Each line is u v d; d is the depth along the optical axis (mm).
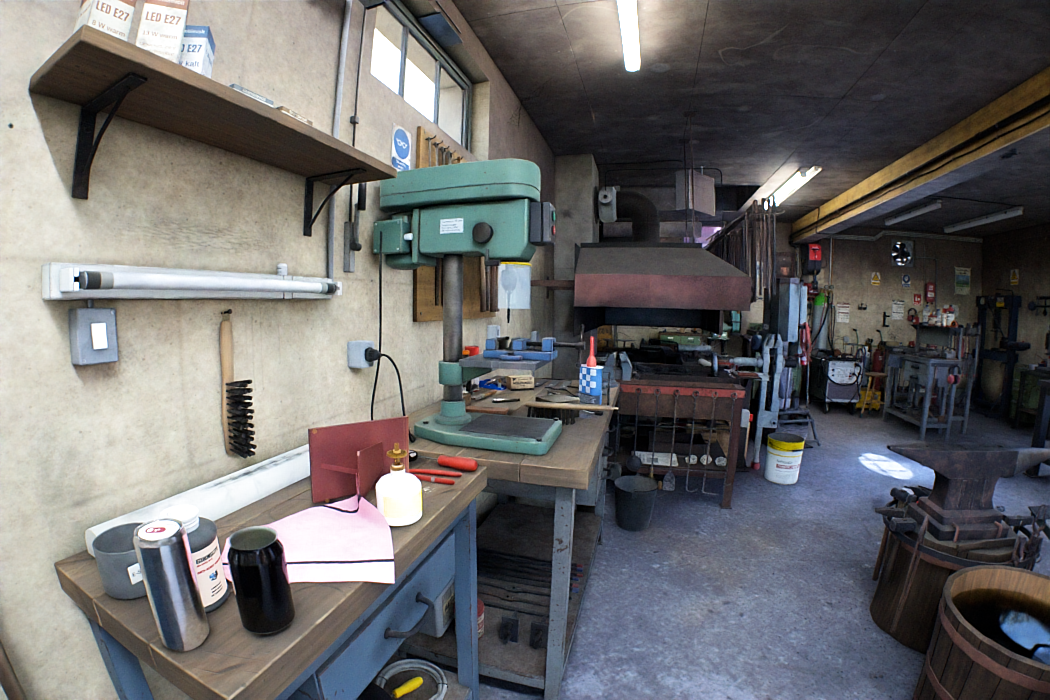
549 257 3648
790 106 2363
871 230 5386
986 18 1095
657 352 4097
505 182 1102
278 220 916
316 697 470
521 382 1967
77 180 485
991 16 1071
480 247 1167
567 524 1060
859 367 4636
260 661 375
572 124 3032
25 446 433
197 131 642
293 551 600
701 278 2506
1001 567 900
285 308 958
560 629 1090
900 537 1250
